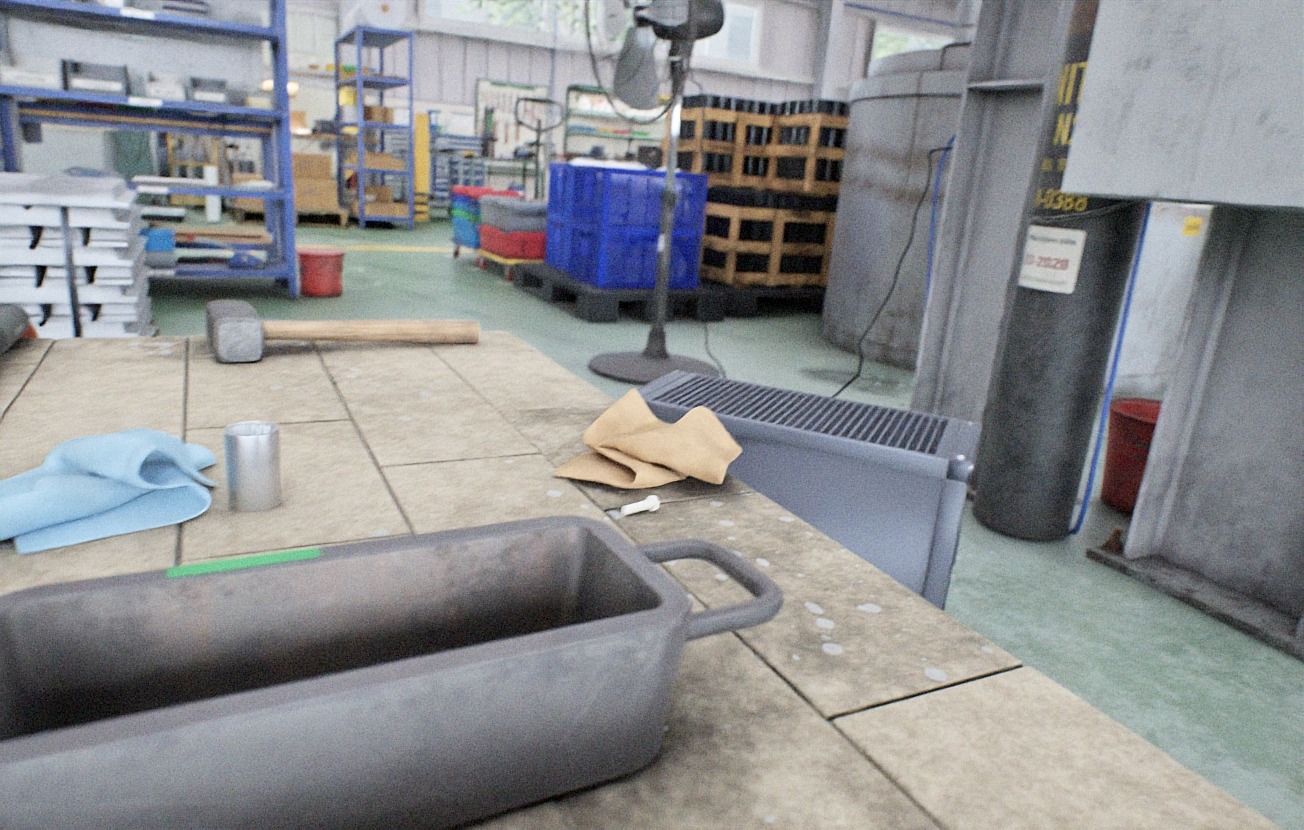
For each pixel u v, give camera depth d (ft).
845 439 3.815
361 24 26.592
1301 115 4.039
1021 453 6.361
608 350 12.039
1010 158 7.198
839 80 49.228
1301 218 5.312
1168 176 4.613
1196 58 4.447
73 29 12.908
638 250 14.567
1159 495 6.102
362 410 2.321
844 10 48.062
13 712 0.846
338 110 29.860
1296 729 4.381
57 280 6.994
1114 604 5.593
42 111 13.063
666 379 4.644
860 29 49.452
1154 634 5.241
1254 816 1.022
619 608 1.090
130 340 2.897
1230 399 5.749
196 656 0.982
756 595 1.145
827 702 1.183
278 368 2.680
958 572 5.886
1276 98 4.128
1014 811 0.999
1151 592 5.808
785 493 3.997
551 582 1.187
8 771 0.663
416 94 39.995
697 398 4.336
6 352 2.621
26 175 7.826
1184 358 5.760
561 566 1.189
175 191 12.915
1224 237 5.572
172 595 0.957
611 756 0.975
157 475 1.648
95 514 1.573
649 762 1.018
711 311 14.937
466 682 0.839
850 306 13.067
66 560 1.409
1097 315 5.981
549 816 0.940
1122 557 6.181
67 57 12.972
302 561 1.021
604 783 0.996
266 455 1.632
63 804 0.693
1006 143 7.224
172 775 0.728
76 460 1.645
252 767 0.762
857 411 4.324
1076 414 6.190
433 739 0.846
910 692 1.224
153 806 0.731
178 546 1.506
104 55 13.163
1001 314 6.999
